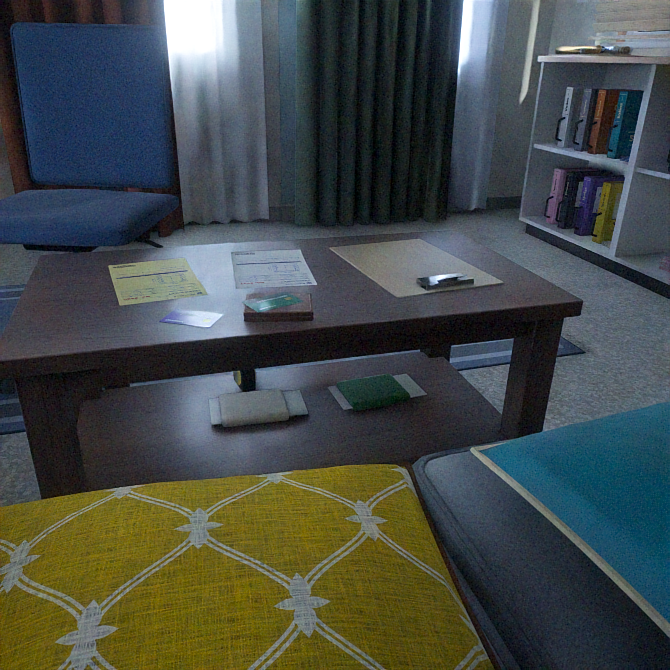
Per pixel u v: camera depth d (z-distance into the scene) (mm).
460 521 603
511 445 574
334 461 1139
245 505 448
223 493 465
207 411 1290
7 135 2573
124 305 1005
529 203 3177
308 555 397
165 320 949
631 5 2767
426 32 2895
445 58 2958
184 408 1299
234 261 1229
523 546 552
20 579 386
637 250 2592
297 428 1238
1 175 2898
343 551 406
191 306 1007
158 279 1122
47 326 922
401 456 1157
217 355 908
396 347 1042
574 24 3207
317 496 467
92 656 321
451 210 3648
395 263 1230
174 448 1166
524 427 1180
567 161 3140
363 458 1149
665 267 2407
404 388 1357
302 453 1160
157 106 1684
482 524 585
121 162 1738
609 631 469
